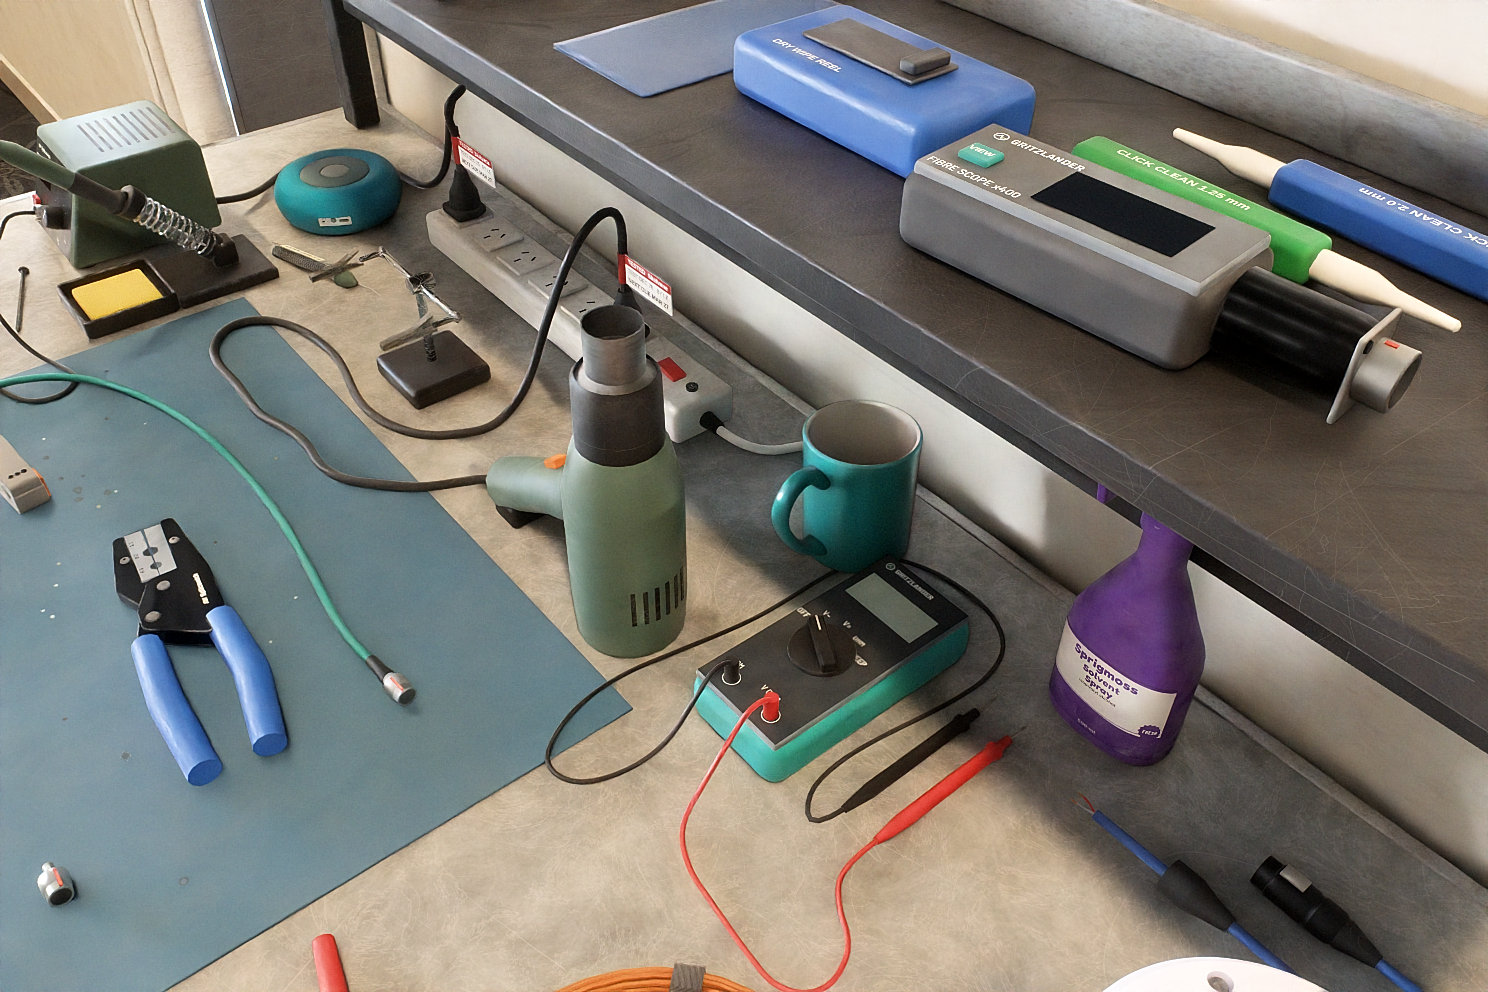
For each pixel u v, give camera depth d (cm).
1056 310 44.8
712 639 81.3
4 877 67.0
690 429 96.3
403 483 91.2
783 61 56.1
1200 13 62.7
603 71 61.0
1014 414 42.8
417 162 132.0
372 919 65.9
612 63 61.7
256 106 235.4
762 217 50.7
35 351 102.4
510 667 78.9
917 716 76.5
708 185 52.7
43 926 64.9
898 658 75.2
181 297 109.1
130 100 249.5
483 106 129.0
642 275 95.3
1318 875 69.0
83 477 92.0
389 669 77.2
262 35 229.6
